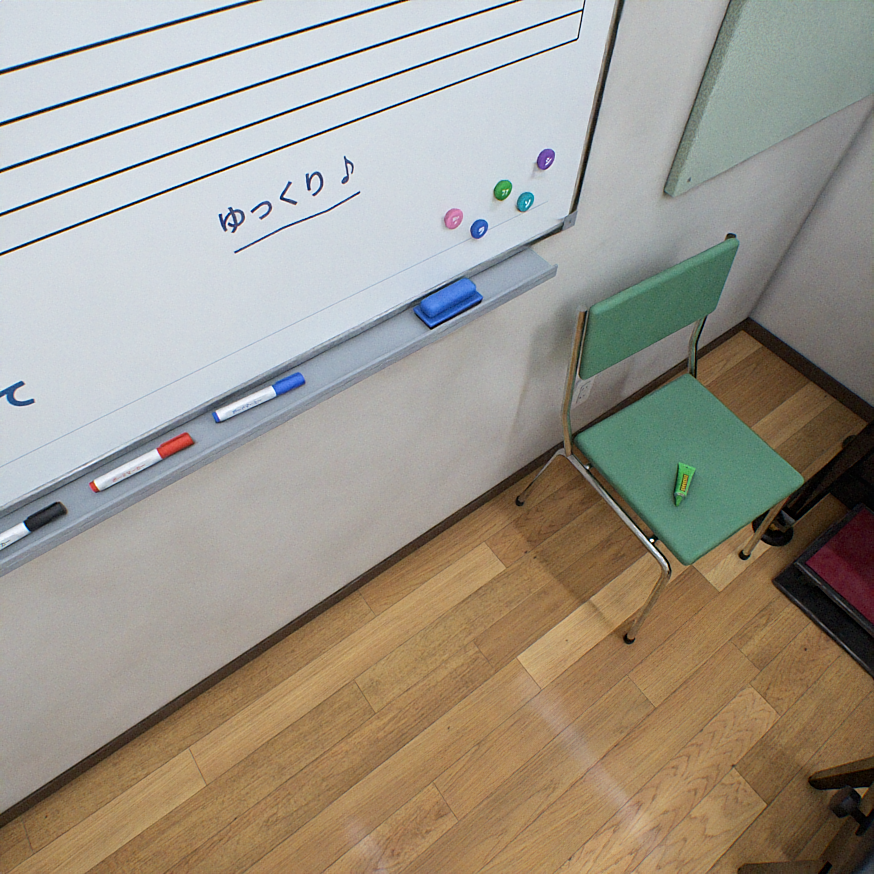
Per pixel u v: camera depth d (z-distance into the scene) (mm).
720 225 1492
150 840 1357
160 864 1332
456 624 1632
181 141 575
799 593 1662
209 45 533
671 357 1976
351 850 1351
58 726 1221
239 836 1363
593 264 1244
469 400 1326
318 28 579
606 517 1811
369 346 910
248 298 754
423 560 1731
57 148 517
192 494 972
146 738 1471
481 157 828
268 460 1033
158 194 597
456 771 1440
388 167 745
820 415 2025
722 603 1670
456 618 1641
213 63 545
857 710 1520
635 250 1313
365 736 1480
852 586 1541
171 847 1350
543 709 1517
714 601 1673
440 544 1758
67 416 711
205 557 1121
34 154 509
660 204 1240
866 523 1639
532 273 1001
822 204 1789
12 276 566
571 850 1355
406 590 1682
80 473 775
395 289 909
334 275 814
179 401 802
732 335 2205
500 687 1545
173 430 824
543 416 1653
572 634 1620
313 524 1286
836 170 1711
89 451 767
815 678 1562
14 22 443
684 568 1725
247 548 1190
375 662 1576
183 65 531
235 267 710
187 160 591
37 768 1290
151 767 1437
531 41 743
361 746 1468
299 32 571
